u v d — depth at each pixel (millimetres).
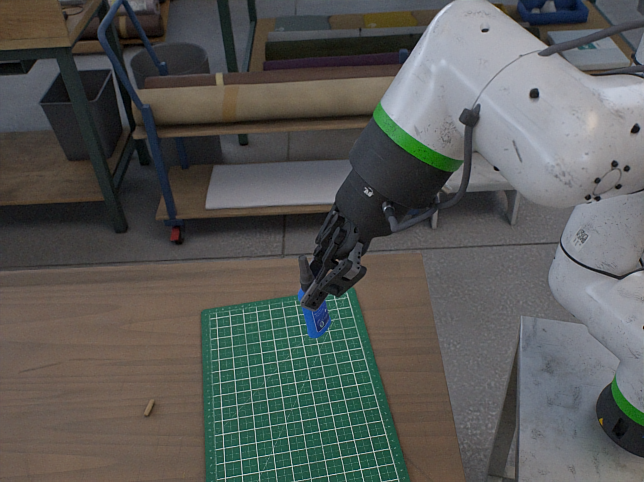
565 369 1186
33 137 3035
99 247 2708
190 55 2905
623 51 3312
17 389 1111
